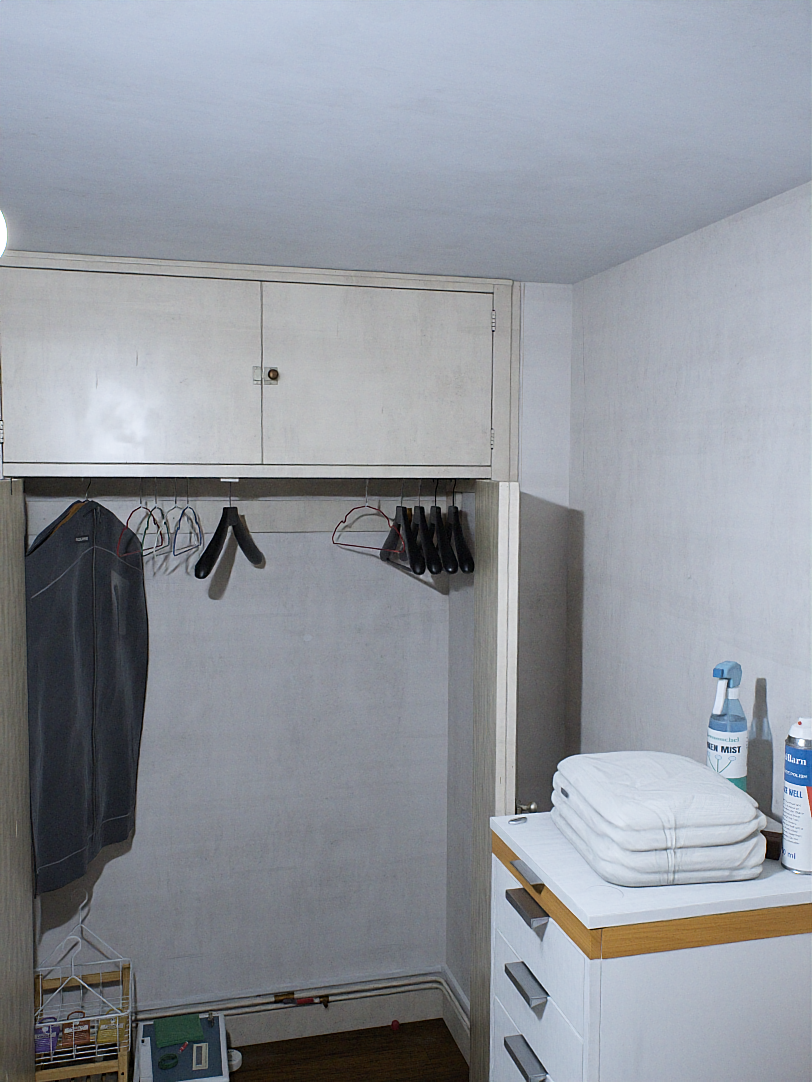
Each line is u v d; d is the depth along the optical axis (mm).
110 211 1926
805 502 1726
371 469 2522
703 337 2032
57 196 1823
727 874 1472
